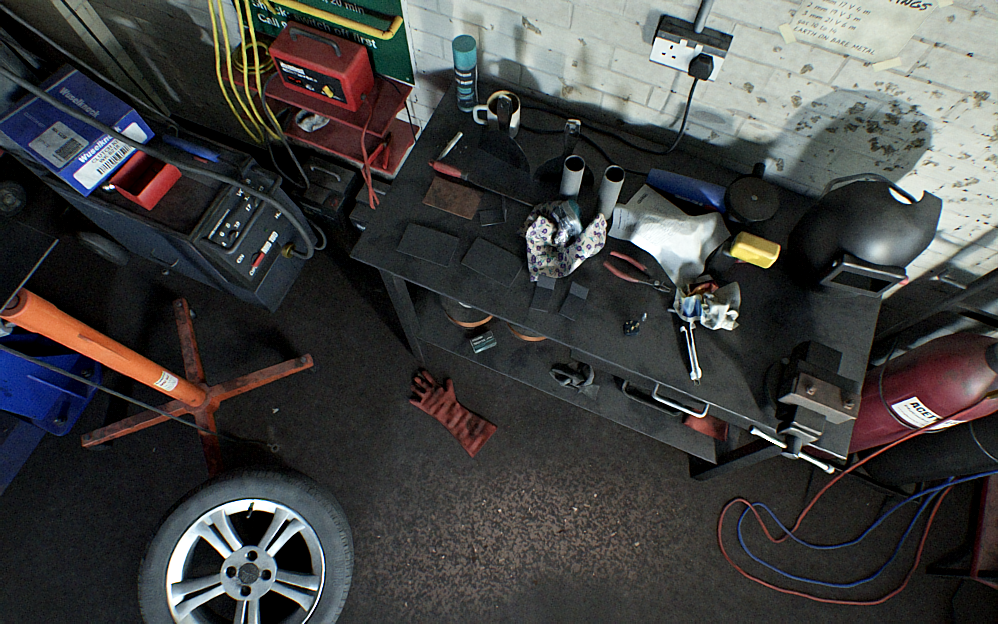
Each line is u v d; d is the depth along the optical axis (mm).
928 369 1451
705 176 1496
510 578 1991
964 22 1016
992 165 1229
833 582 1988
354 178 2347
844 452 1252
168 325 2311
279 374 2092
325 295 2358
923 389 1469
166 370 1809
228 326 2310
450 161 1510
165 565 1705
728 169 1504
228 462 2125
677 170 1502
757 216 1369
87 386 2205
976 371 1363
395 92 1778
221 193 1801
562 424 2177
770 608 1960
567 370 1942
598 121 1596
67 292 2361
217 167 1848
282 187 2537
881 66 1140
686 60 1256
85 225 2305
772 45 1196
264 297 2082
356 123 1737
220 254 1844
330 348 2279
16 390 2013
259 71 1788
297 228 1899
